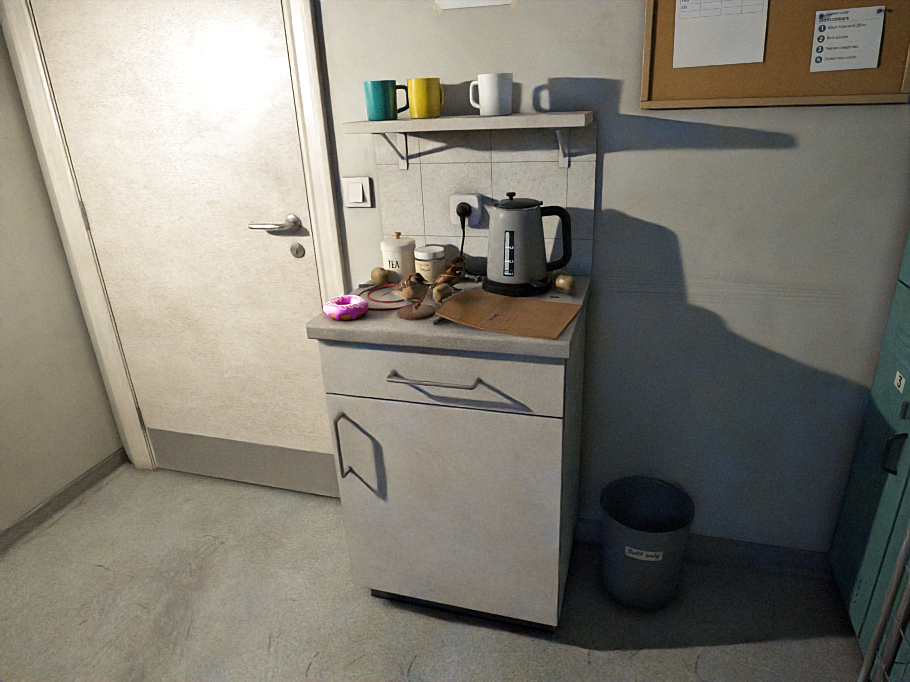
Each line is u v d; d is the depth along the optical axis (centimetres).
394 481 149.4
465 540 150.0
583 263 160.5
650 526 179.9
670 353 163.9
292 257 187.4
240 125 175.4
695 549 184.8
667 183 147.8
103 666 157.8
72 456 224.4
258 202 183.5
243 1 161.0
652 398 170.5
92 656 160.8
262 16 161.0
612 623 164.1
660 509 176.5
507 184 158.4
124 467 247.1
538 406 129.3
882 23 121.5
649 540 155.3
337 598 177.2
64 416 220.1
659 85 138.5
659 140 144.6
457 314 131.8
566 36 141.9
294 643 162.8
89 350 228.7
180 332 213.1
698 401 166.8
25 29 183.3
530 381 127.6
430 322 133.8
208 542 202.5
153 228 199.1
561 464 133.3
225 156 180.8
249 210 185.5
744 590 172.1
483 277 156.4
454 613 170.1
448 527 150.0
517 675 150.6
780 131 136.3
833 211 139.2
